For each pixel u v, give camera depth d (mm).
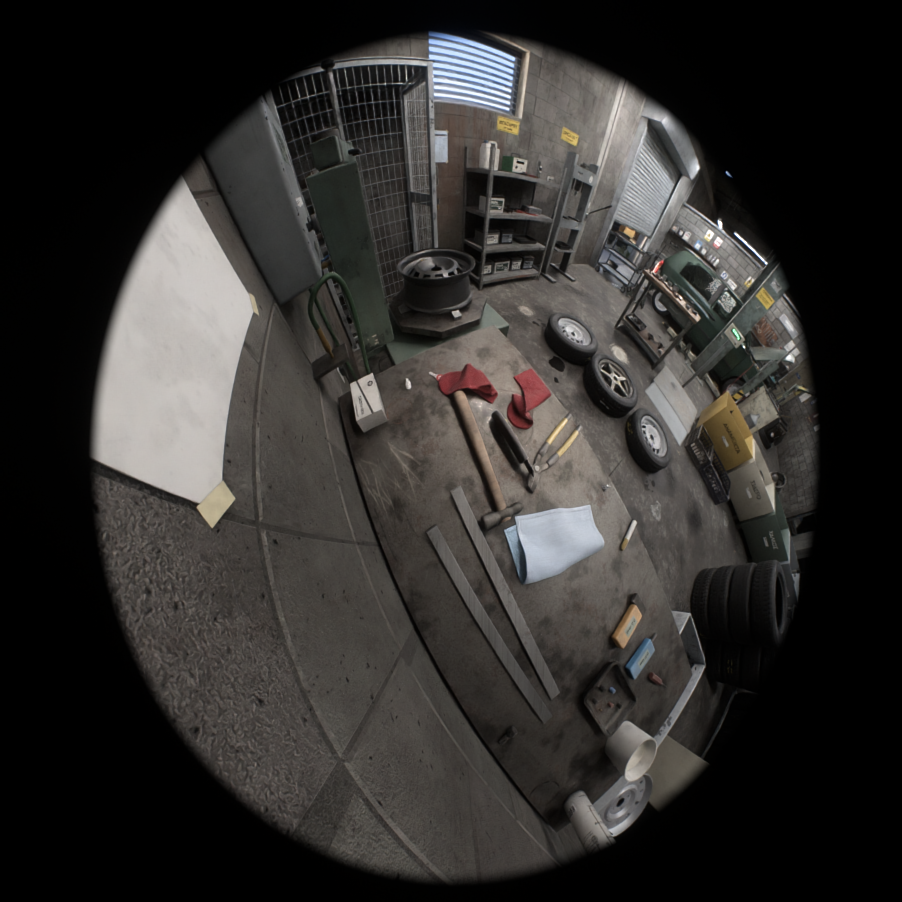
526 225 2090
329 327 515
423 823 53
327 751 59
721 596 673
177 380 60
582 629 329
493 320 1056
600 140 1000
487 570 377
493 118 837
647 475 1412
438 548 390
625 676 256
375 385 481
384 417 484
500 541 405
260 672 59
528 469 442
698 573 1041
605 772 168
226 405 111
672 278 2084
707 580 877
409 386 535
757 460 953
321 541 207
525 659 315
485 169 1117
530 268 2425
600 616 336
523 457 432
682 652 260
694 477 1404
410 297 879
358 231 494
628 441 1494
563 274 2709
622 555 383
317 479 263
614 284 2936
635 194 1725
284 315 295
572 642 321
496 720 264
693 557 1105
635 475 1412
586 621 335
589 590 360
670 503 1310
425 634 336
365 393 472
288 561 136
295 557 148
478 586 372
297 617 114
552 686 282
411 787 80
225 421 107
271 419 186
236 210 107
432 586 371
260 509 128
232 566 78
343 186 347
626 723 213
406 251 1842
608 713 238
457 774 132
